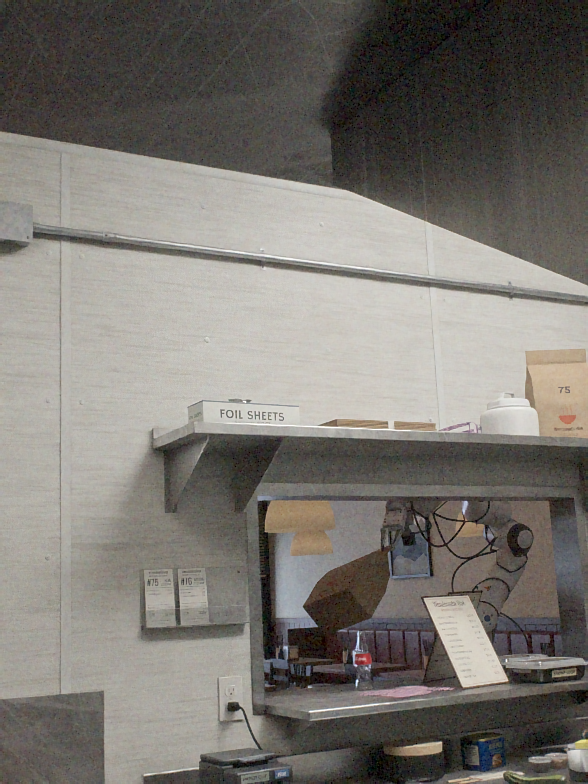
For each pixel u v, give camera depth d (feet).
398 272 10.615
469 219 0.599
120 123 0.722
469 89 0.605
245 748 8.196
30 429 8.555
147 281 9.331
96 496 8.713
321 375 10.027
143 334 9.211
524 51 0.562
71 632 8.391
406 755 8.848
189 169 9.758
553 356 10.843
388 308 10.575
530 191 0.552
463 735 9.869
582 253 0.514
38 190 9.000
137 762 8.442
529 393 10.827
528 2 0.561
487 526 12.370
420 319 10.746
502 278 11.409
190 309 9.484
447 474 10.510
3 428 8.450
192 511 9.104
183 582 8.902
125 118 0.715
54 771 8.106
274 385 9.753
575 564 11.195
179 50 0.629
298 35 0.619
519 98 0.564
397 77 0.675
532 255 0.547
